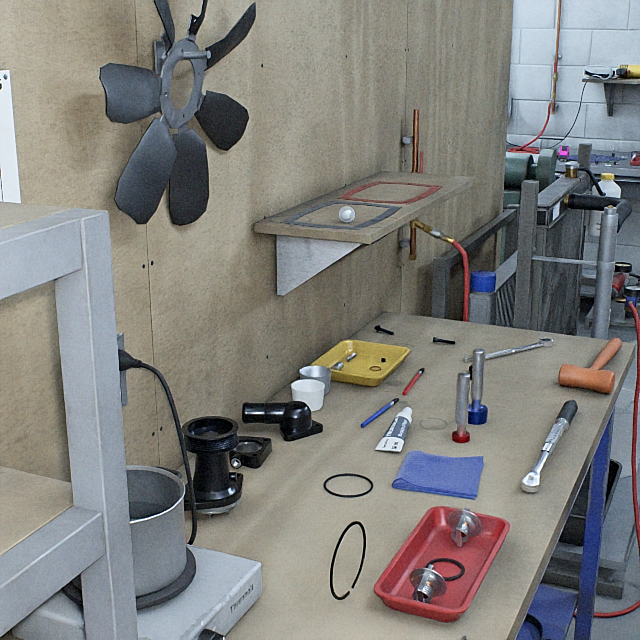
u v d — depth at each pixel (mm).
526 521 1540
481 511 1571
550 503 1596
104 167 1428
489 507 1584
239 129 1715
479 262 3493
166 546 1208
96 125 1398
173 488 1285
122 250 1496
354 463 1739
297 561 1429
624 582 2915
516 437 1843
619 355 2279
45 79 1287
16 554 844
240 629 1271
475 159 3276
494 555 1388
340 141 2213
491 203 3548
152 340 1605
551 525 1527
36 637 1218
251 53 1787
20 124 1254
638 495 3306
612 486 3134
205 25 1631
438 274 2846
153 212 1482
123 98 1337
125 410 1557
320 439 1837
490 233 3284
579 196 2997
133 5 1442
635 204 5636
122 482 936
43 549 852
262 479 1680
